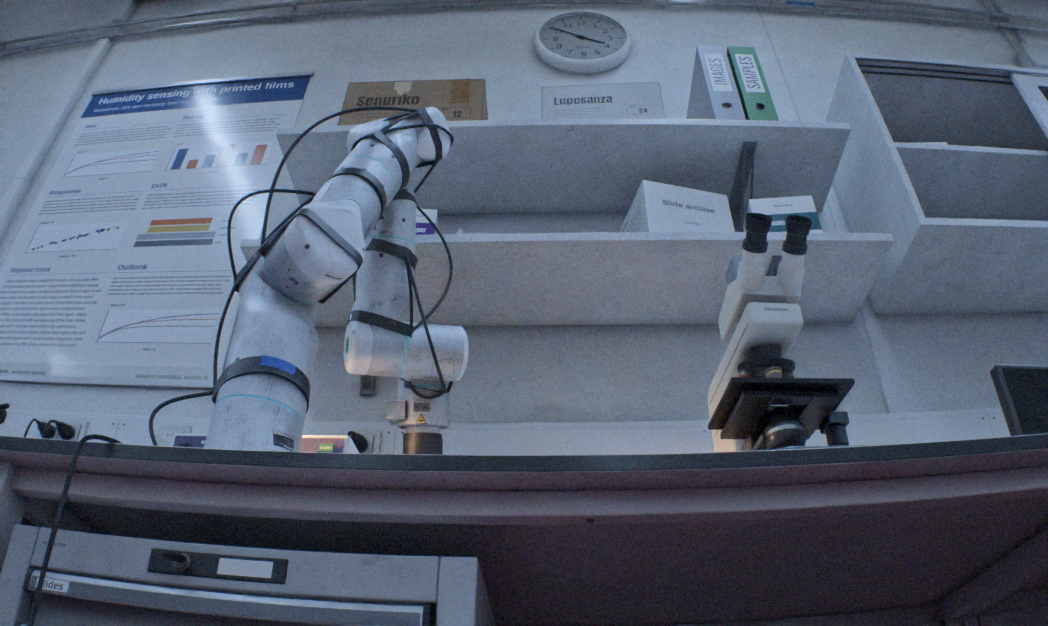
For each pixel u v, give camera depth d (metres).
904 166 1.791
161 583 0.758
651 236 1.567
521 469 0.791
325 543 0.997
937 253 1.599
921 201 1.887
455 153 1.863
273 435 0.945
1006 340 1.729
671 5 2.622
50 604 0.760
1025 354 1.701
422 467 0.796
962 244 1.571
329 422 1.602
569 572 1.070
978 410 1.540
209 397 1.732
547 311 1.765
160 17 2.709
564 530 0.928
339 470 0.800
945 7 2.578
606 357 1.759
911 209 1.567
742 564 1.048
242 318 1.049
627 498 0.814
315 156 1.873
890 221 1.680
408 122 1.358
